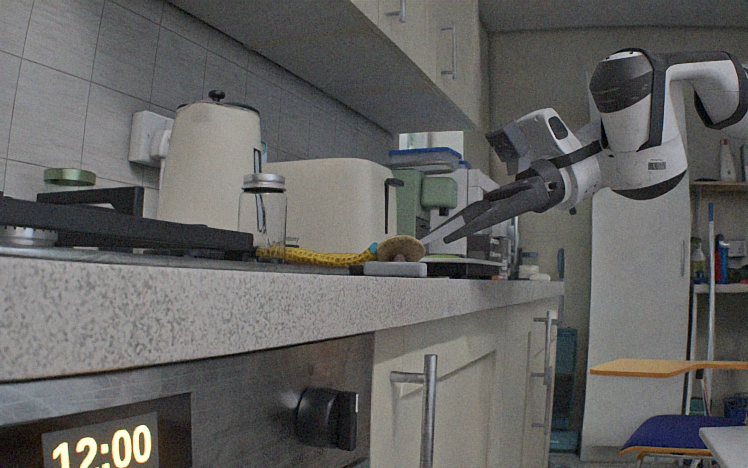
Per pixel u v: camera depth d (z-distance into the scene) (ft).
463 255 4.178
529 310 4.360
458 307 2.211
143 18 3.291
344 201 3.258
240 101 4.277
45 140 2.681
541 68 11.863
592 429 9.201
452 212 5.104
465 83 6.178
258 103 4.496
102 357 0.688
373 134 6.548
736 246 10.071
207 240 1.202
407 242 2.181
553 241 11.553
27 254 0.721
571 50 11.647
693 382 10.280
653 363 6.387
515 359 3.979
